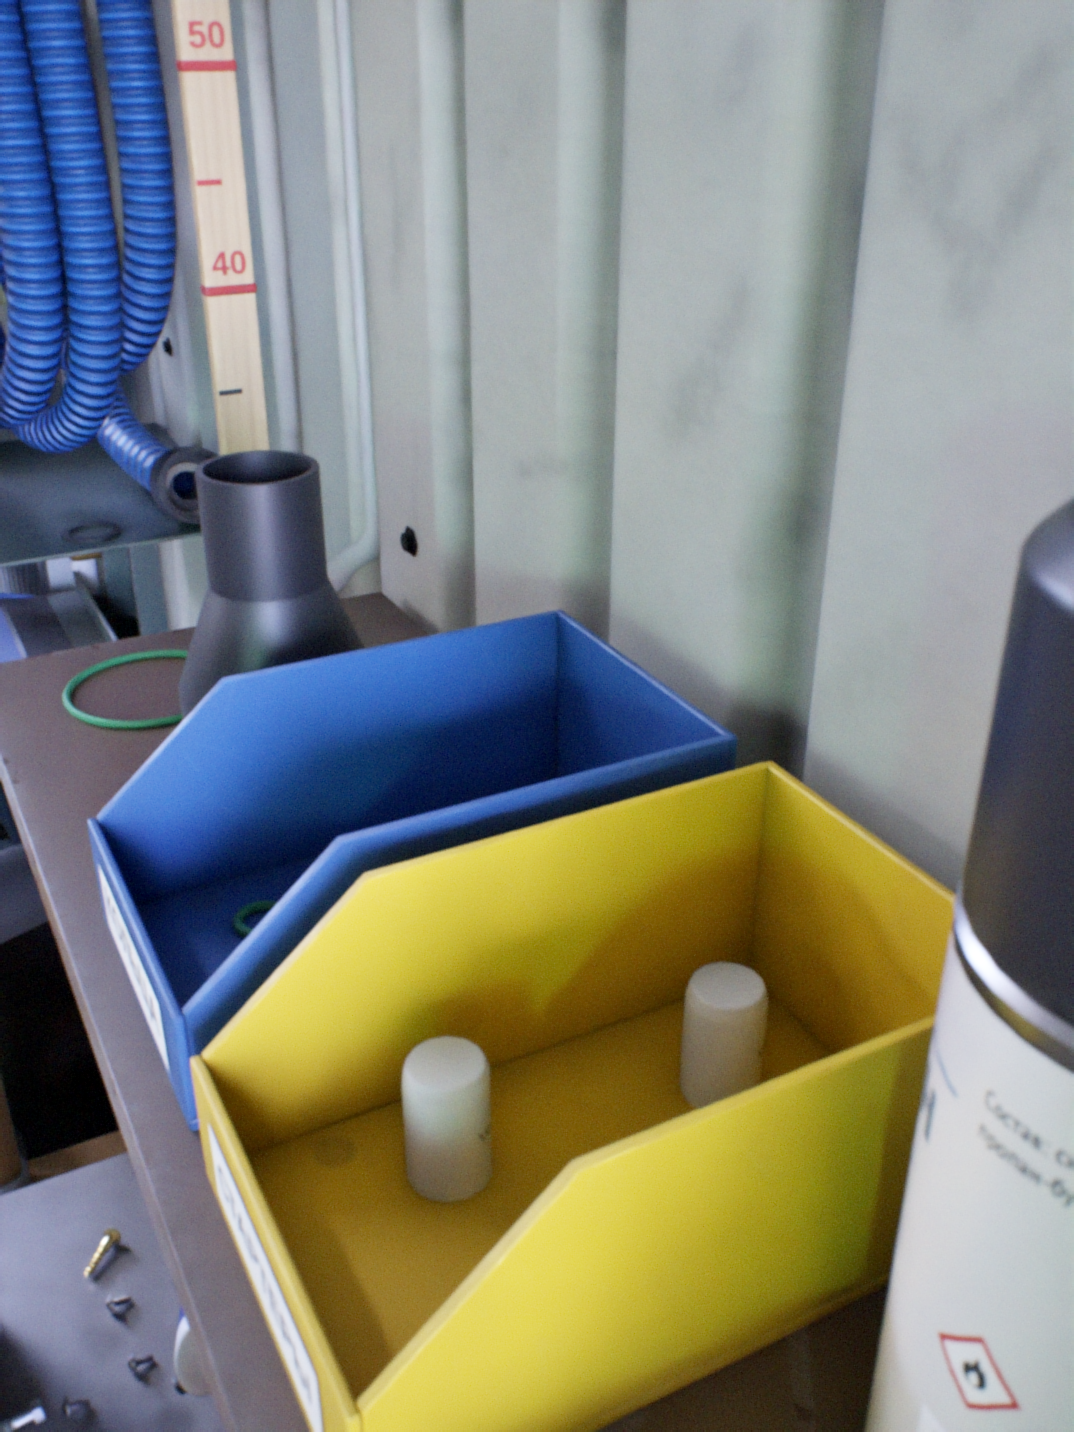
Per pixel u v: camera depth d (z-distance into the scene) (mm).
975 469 313
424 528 627
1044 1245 185
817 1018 371
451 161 538
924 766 351
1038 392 292
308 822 447
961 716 334
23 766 516
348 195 633
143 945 355
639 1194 248
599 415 481
